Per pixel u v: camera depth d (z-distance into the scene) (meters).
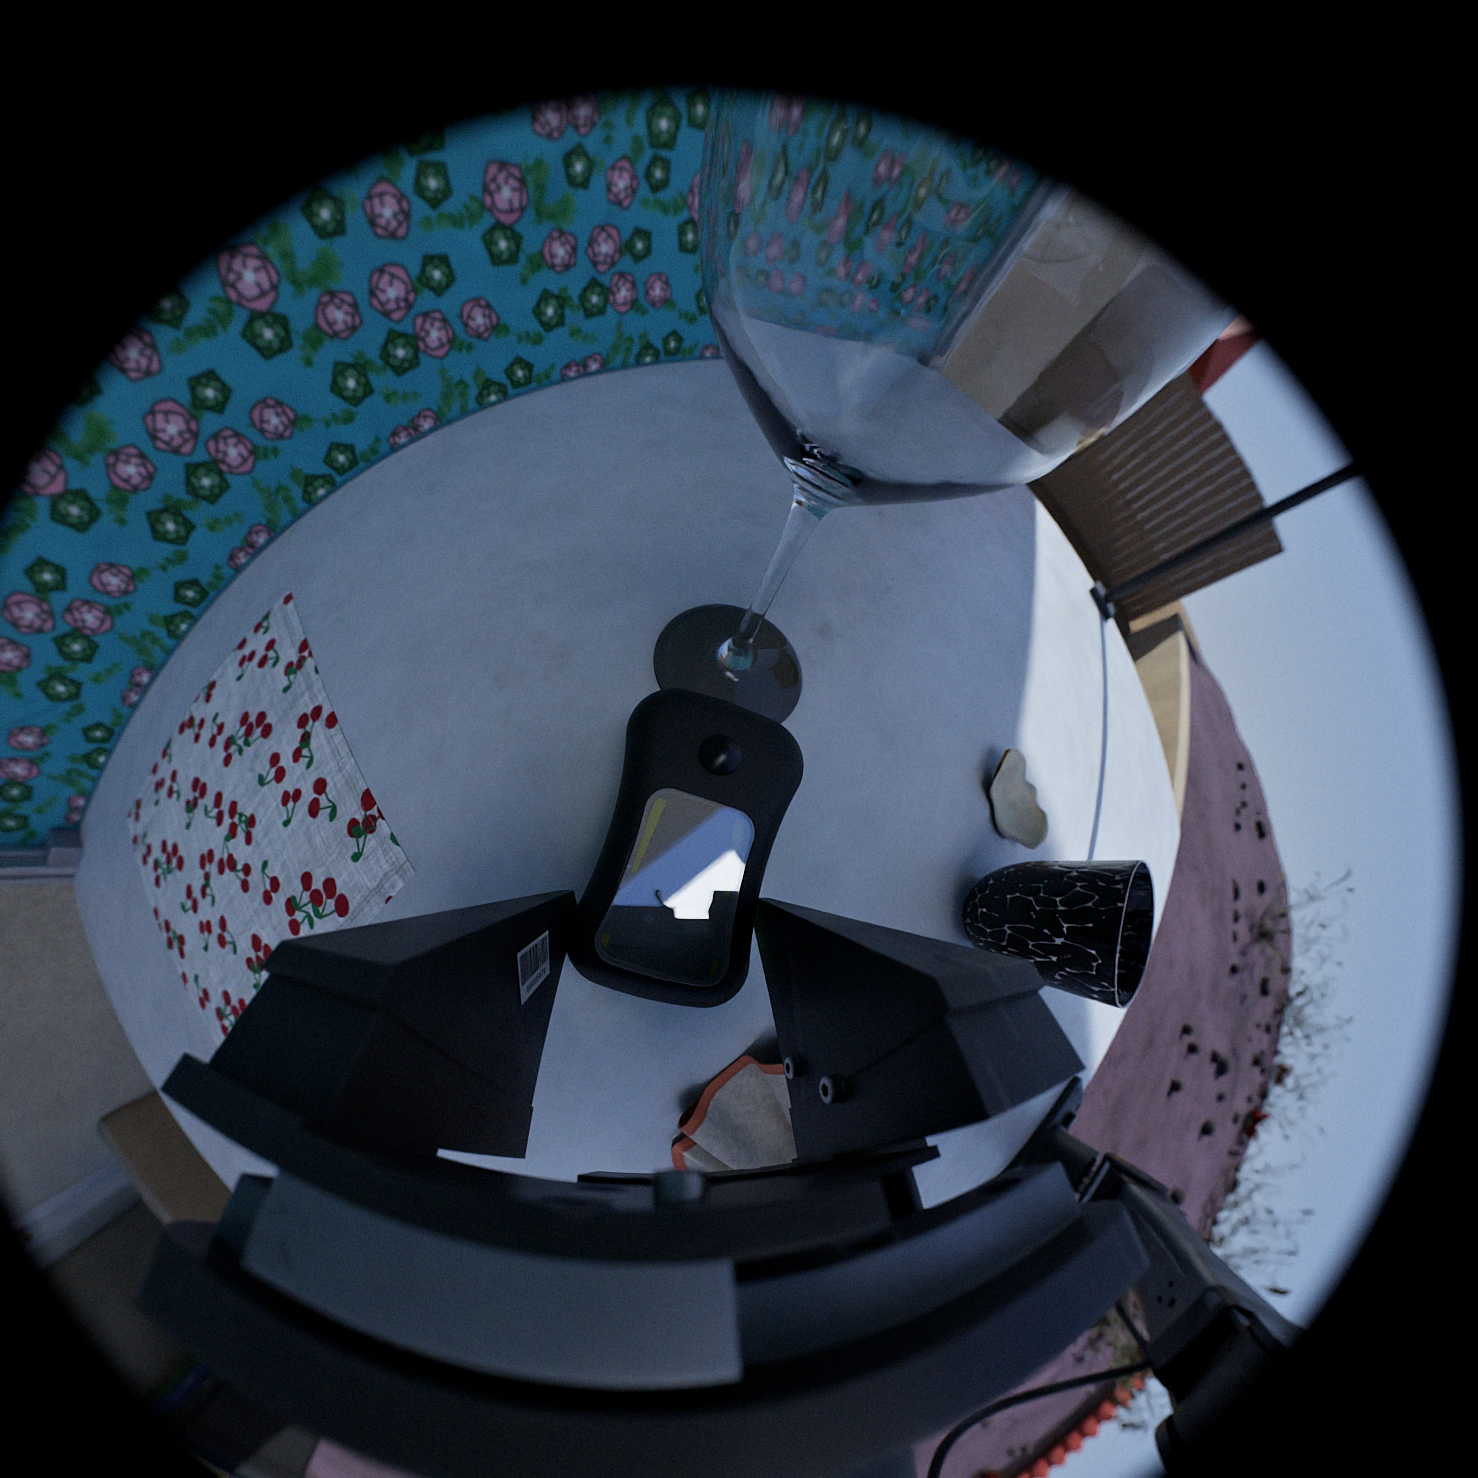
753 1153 0.134
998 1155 0.198
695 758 0.104
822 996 0.067
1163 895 0.270
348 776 0.121
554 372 0.118
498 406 0.123
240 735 0.104
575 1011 0.141
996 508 0.203
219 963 0.101
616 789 0.143
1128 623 1.858
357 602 0.117
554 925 0.096
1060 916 0.100
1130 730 0.243
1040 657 0.199
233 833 0.105
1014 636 0.192
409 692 0.126
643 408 0.141
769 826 0.109
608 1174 0.053
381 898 0.125
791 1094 0.075
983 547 0.191
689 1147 0.139
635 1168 0.144
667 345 0.125
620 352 0.120
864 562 0.165
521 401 0.125
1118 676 0.242
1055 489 1.610
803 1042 0.073
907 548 0.173
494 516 0.129
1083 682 0.215
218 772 0.101
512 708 0.135
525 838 0.137
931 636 0.173
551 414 0.130
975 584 0.185
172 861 0.092
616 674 0.143
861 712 0.162
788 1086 0.078
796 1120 0.070
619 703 0.143
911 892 0.167
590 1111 0.141
